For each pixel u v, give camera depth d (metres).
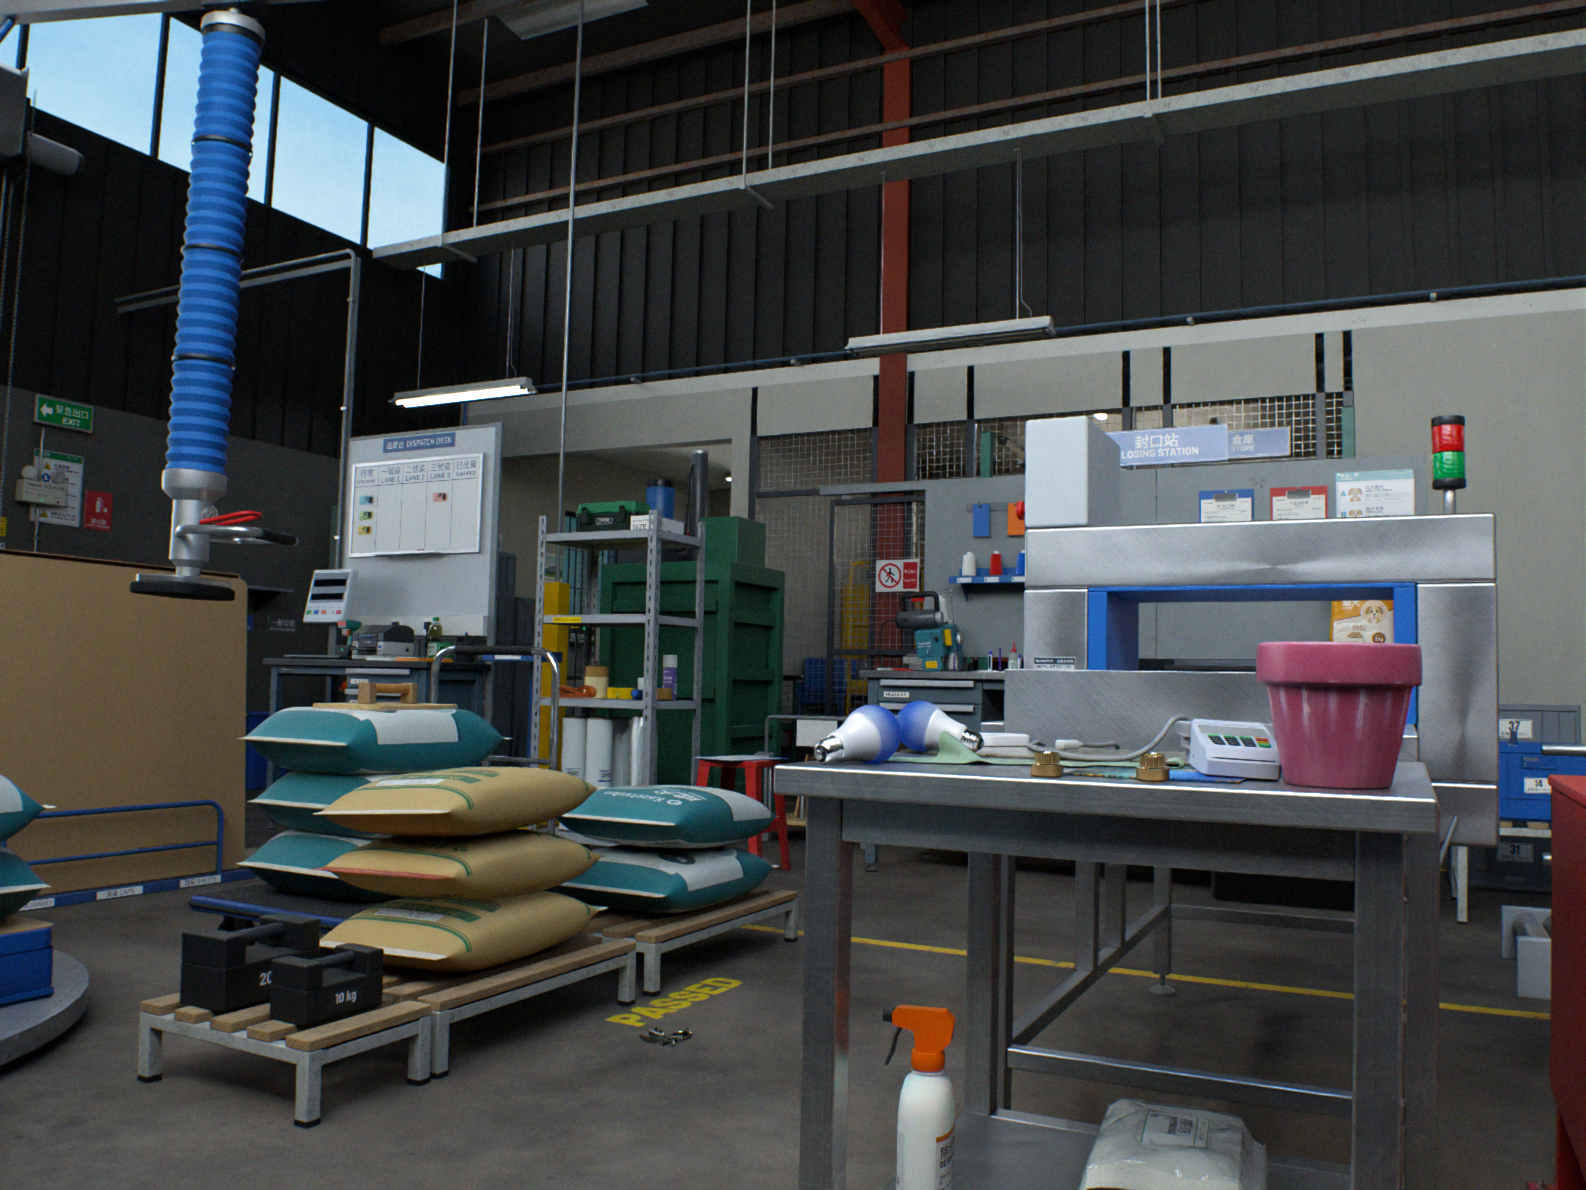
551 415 9.994
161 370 7.877
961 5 8.652
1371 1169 0.984
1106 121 6.644
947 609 5.843
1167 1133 1.355
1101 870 5.318
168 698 4.351
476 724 3.495
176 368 3.261
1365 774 1.040
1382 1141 0.982
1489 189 7.047
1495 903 4.566
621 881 3.209
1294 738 1.066
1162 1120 1.397
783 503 9.623
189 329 3.252
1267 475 5.231
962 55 8.622
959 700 5.026
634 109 9.888
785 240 9.145
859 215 8.903
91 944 3.366
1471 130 7.110
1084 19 8.134
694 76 9.646
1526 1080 2.428
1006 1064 1.864
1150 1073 1.765
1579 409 6.735
